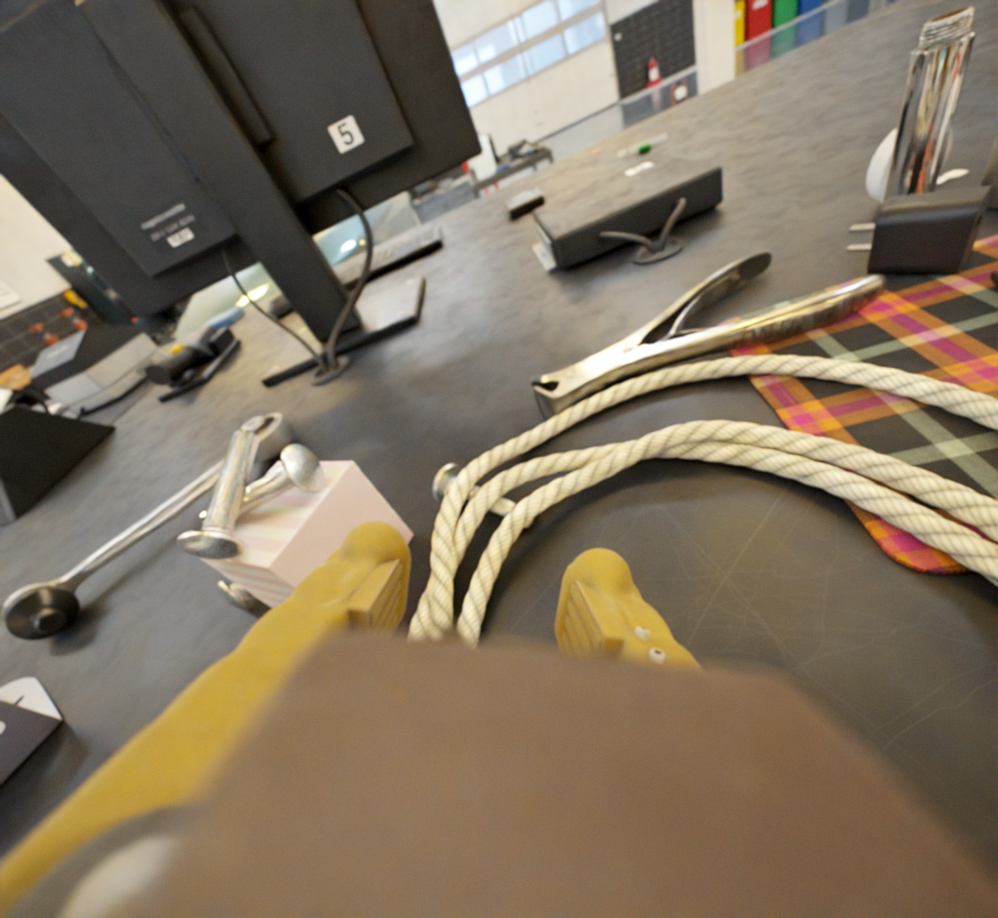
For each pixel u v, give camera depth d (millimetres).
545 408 281
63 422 660
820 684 136
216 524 184
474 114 10100
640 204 439
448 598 198
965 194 226
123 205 503
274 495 205
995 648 127
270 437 386
